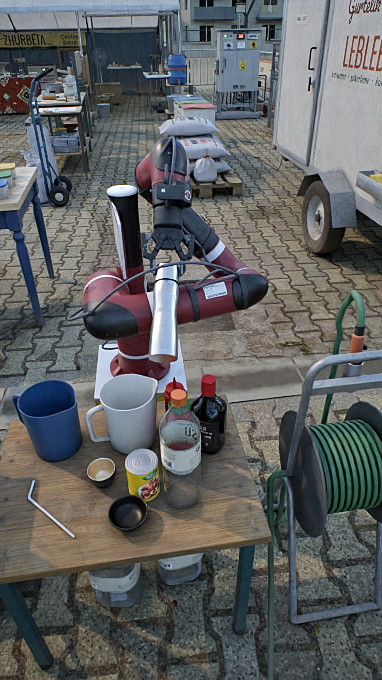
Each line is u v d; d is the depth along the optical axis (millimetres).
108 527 988
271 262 3381
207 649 1260
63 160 6288
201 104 5609
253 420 2015
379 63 2619
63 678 1209
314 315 2742
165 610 1349
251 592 1390
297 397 2137
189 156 4760
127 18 12085
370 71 2720
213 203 4579
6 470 1122
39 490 1071
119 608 1357
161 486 1076
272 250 3572
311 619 1304
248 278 1195
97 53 12345
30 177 2610
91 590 1402
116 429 1102
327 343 2503
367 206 2910
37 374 2305
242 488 1067
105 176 5526
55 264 3421
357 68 2862
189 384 2227
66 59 12766
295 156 3972
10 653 1259
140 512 1005
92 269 3330
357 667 1218
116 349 1611
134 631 1302
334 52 3136
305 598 1370
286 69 3979
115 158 6331
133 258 1260
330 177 3154
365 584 1402
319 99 3446
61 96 5849
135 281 1300
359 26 2788
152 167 1108
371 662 1229
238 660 1237
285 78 4024
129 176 5512
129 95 13020
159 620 1327
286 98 4050
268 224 4053
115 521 984
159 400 1434
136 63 12611
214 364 2360
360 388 1043
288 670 1215
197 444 921
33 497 1055
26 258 2422
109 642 1280
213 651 1258
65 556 934
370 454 1122
